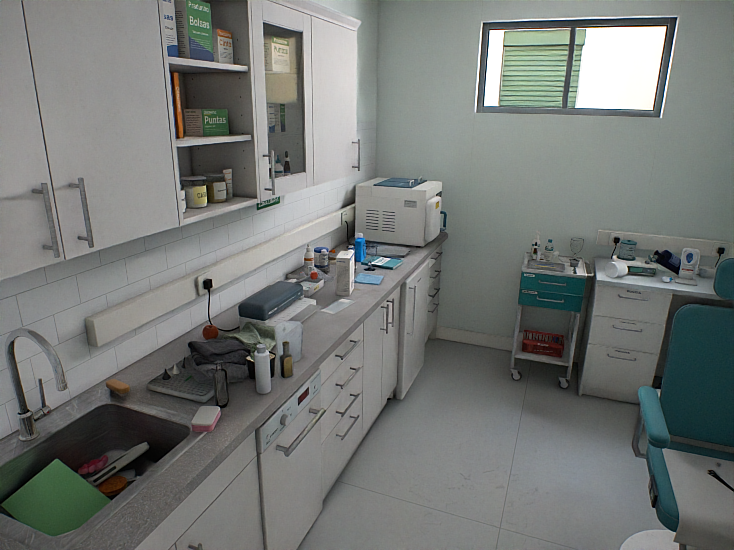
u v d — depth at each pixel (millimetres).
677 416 2054
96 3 1177
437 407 3240
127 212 1352
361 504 2434
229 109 1856
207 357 1711
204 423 1470
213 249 2228
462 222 3862
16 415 1404
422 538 2242
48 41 1082
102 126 1242
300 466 1978
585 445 2881
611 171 3380
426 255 3335
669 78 3104
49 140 1117
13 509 1307
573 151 3431
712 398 1999
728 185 3152
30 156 1081
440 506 2428
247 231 2454
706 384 2001
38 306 1486
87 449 1571
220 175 1802
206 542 1460
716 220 3233
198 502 1400
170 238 1969
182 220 1556
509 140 3564
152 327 1940
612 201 3432
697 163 3181
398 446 2860
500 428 3032
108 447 1639
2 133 1019
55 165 1139
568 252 3638
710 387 1997
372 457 2767
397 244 3547
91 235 1204
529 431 3006
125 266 1778
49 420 1515
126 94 1296
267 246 2559
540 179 3564
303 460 1997
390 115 3825
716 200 3201
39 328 1498
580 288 3203
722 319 1954
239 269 2357
